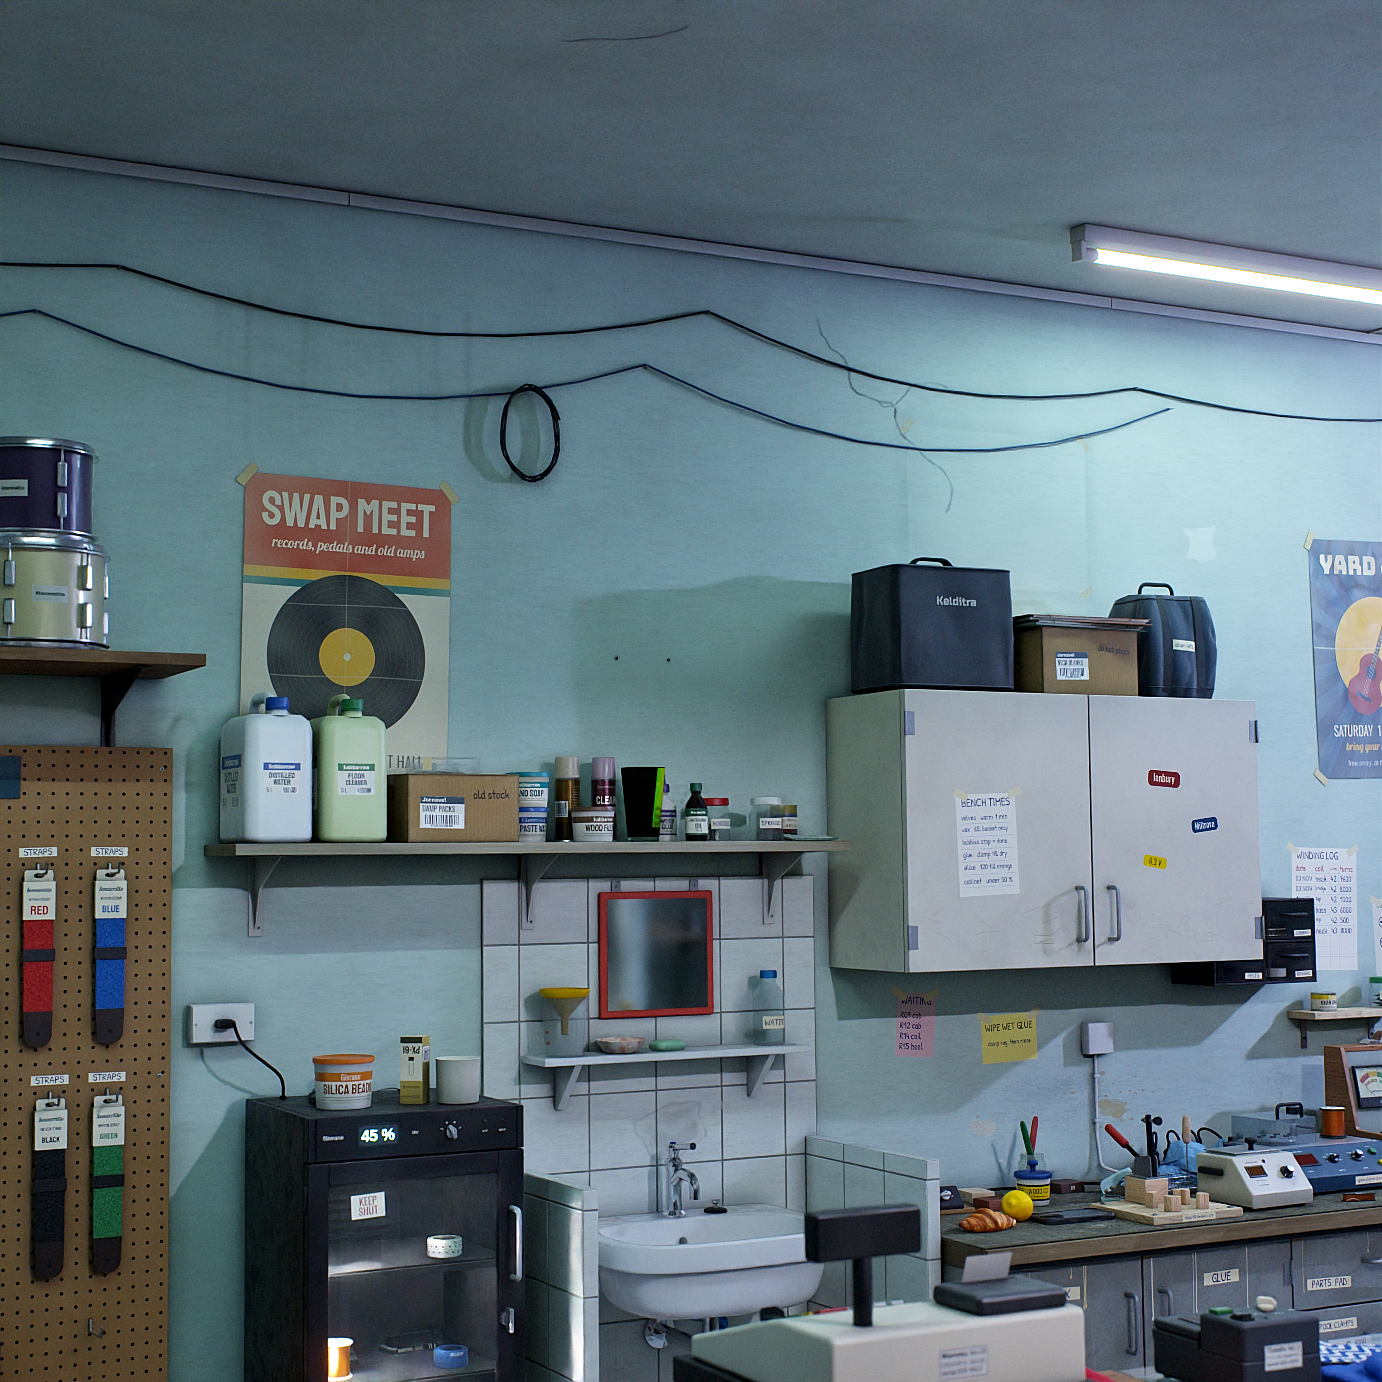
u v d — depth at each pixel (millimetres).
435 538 4389
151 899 4057
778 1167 4643
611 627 4559
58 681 4029
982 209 4505
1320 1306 4573
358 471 4326
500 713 4430
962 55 3640
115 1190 3973
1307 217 4585
